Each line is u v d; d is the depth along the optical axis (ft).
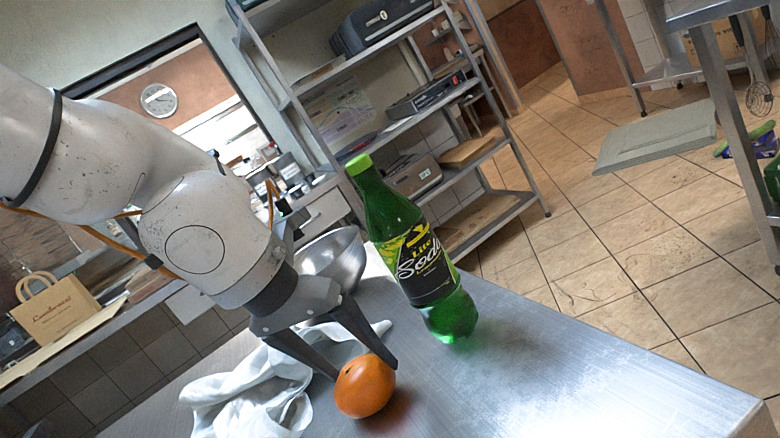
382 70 9.257
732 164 7.126
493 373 1.450
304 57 8.683
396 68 9.361
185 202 1.151
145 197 1.363
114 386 7.985
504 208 8.772
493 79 16.981
